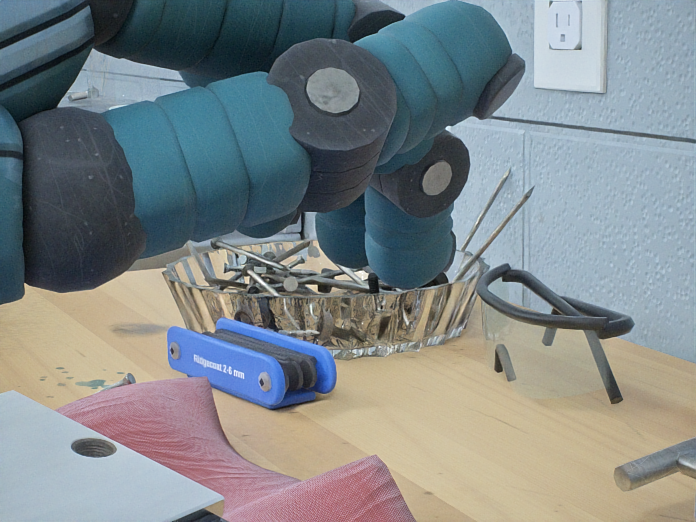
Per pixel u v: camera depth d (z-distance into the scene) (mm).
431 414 672
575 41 831
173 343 739
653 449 614
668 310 785
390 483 503
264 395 678
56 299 958
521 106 902
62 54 141
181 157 141
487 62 155
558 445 622
